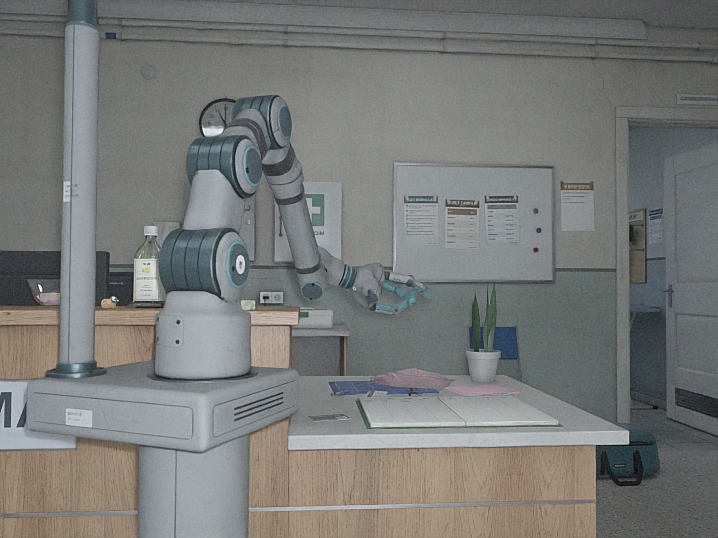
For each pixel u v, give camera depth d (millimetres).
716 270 4313
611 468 3305
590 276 3750
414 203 3658
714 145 4340
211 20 3585
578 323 3737
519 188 3716
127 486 1302
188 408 811
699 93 3837
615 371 3750
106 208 3519
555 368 3719
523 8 3586
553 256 3720
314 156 3626
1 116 3482
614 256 3766
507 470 1371
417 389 1767
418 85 3689
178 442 817
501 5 3549
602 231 3764
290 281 3597
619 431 1282
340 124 3644
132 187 3534
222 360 926
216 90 3587
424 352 3654
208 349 918
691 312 4585
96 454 1298
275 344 1335
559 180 3748
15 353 1289
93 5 988
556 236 3739
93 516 1295
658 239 5361
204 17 3575
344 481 1340
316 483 1335
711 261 4367
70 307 958
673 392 4801
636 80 3805
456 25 3692
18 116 3490
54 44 3516
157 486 888
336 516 1337
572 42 3722
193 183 1003
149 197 3541
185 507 880
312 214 3468
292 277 3599
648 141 5533
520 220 3712
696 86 3837
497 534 1366
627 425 3495
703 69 3843
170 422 821
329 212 3477
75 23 968
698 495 3080
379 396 1654
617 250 3757
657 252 5377
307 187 3469
